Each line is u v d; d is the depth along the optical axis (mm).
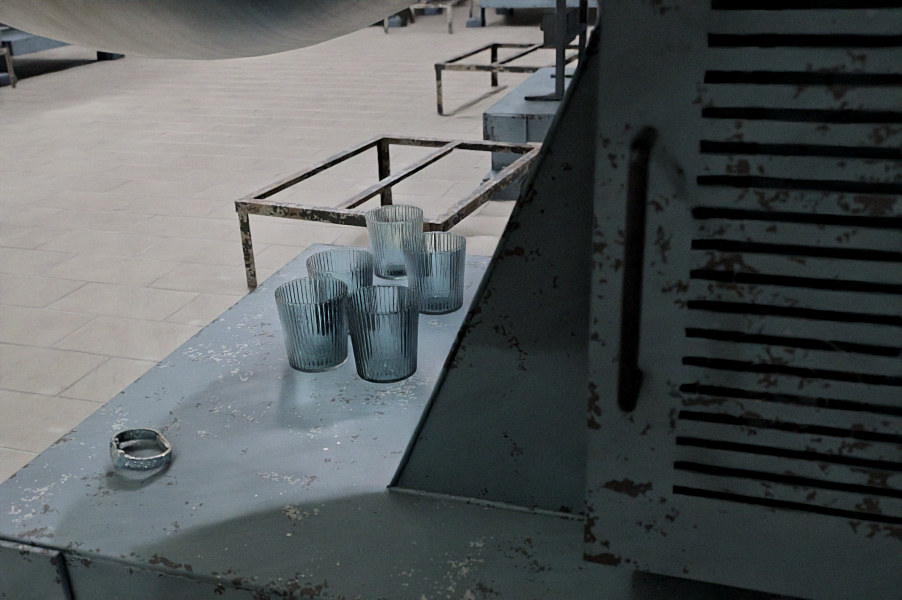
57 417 1406
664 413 597
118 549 773
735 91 504
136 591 773
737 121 510
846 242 519
